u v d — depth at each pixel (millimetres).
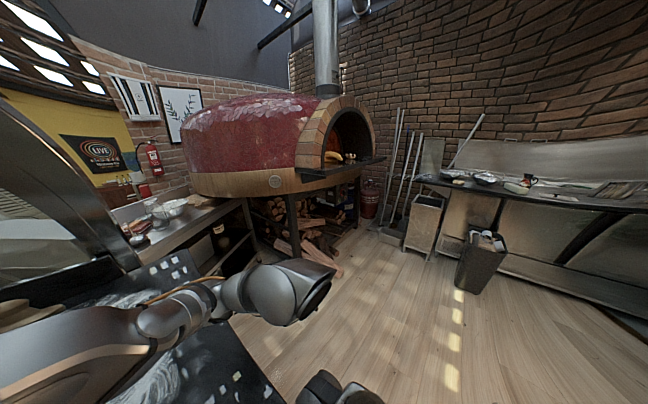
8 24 1981
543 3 1163
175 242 820
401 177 2287
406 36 1754
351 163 1226
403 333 1034
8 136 325
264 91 2830
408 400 694
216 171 1112
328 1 989
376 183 2560
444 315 1115
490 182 1312
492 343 882
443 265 1617
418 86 1904
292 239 1382
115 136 3022
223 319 240
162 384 234
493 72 1398
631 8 1055
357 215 2251
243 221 1615
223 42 2098
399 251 1892
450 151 1933
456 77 1613
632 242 881
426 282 1436
